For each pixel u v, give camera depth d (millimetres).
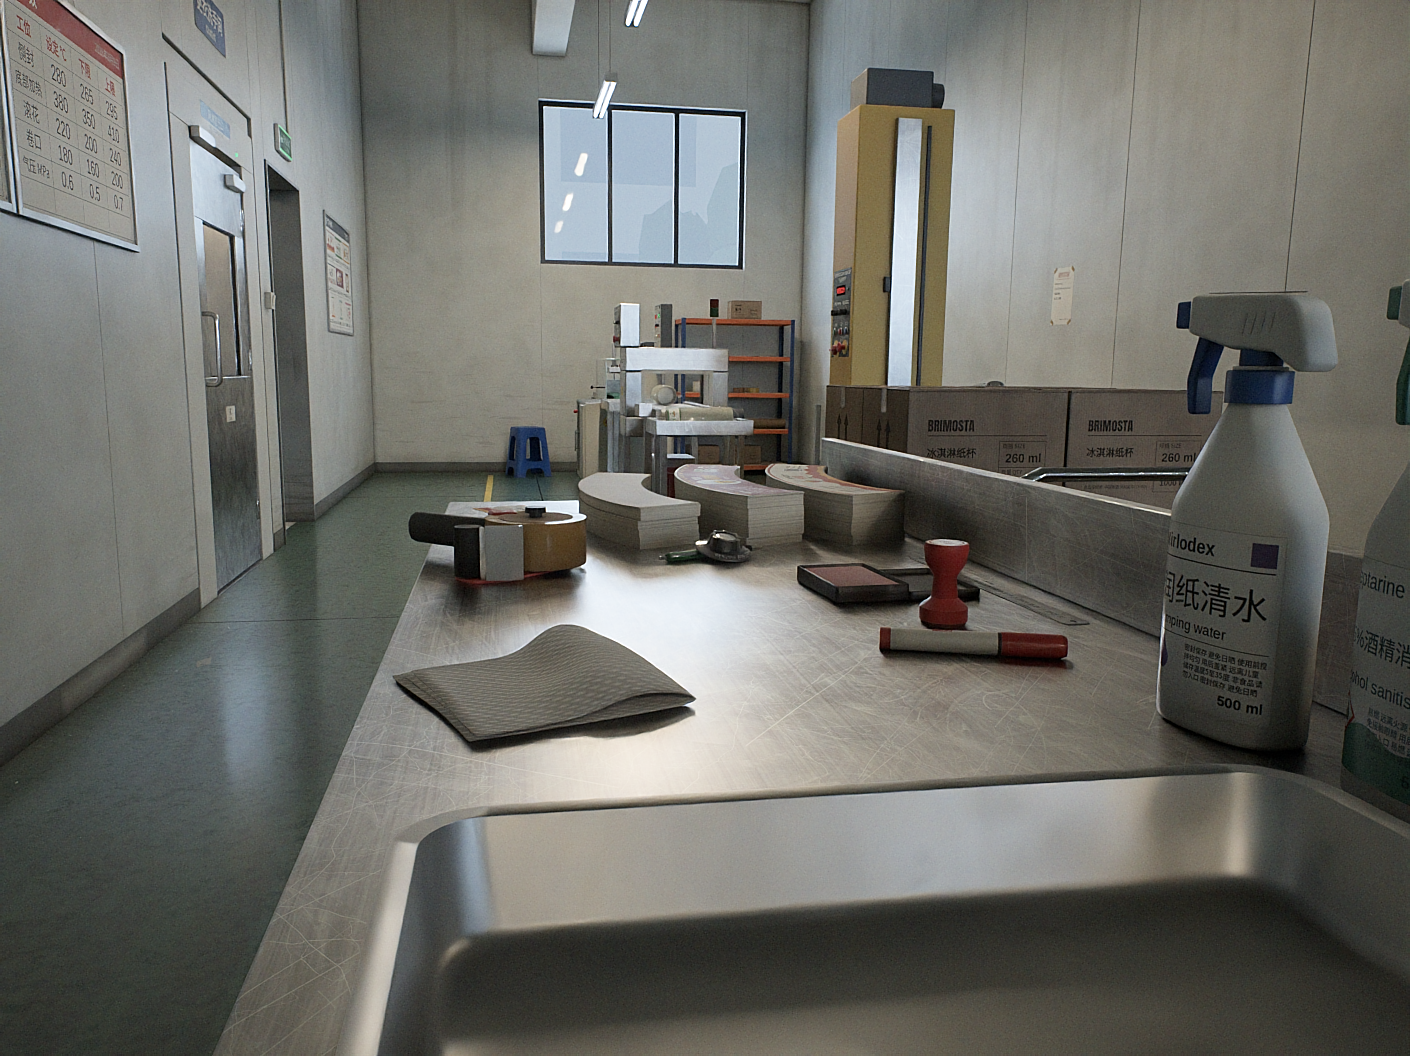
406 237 9998
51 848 2254
